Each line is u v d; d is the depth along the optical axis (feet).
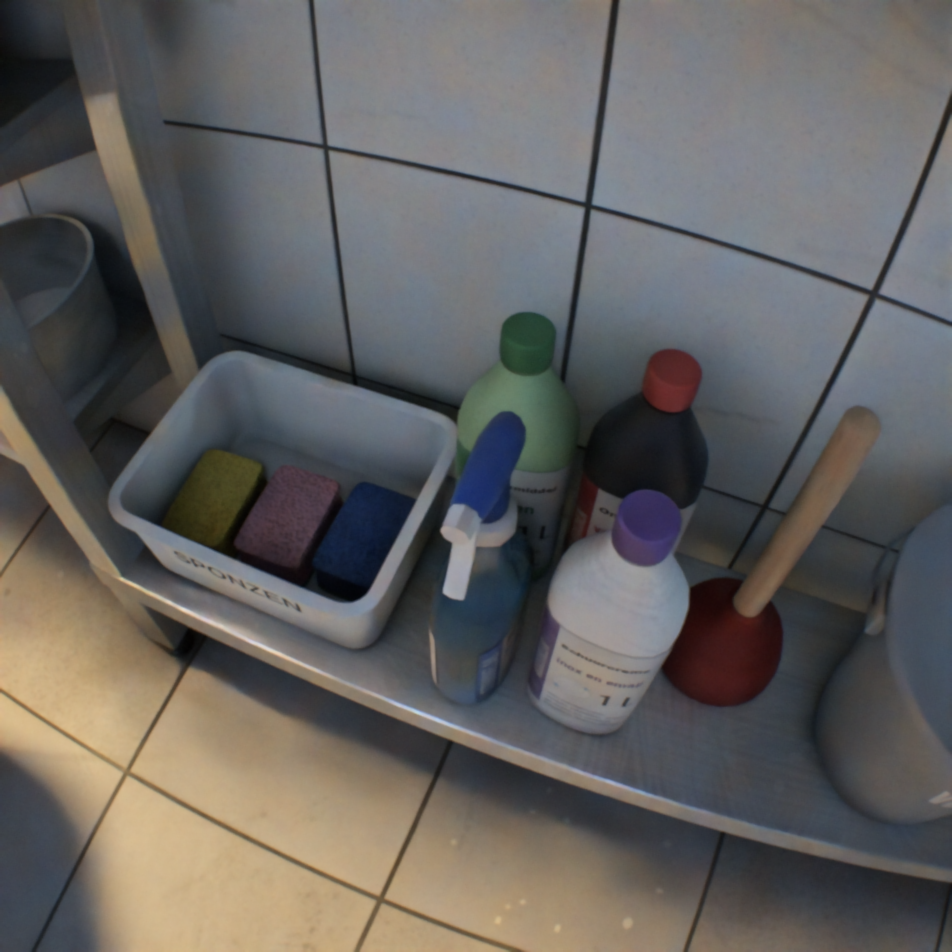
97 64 1.463
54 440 1.716
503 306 1.972
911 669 1.346
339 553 2.075
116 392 2.442
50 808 2.304
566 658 1.621
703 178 1.481
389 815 2.387
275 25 1.550
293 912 2.169
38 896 2.095
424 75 1.536
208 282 2.350
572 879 2.262
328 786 2.439
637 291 1.772
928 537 1.532
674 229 1.609
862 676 1.618
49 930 2.024
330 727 2.567
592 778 1.861
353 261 2.048
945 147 1.190
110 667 2.657
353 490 2.200
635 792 1.836
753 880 2.232
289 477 2.222
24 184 2.308
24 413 1.587
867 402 1.728
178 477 2.204
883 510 1.969
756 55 1.235
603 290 1.809
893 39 1.087
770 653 1.899
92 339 2.255
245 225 2.091
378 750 2.523
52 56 1.815
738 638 1.873
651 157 1.492
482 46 1.436
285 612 2.006
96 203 2.252
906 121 1.194
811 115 1.278
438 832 2.356
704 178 1.480
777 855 2.280
